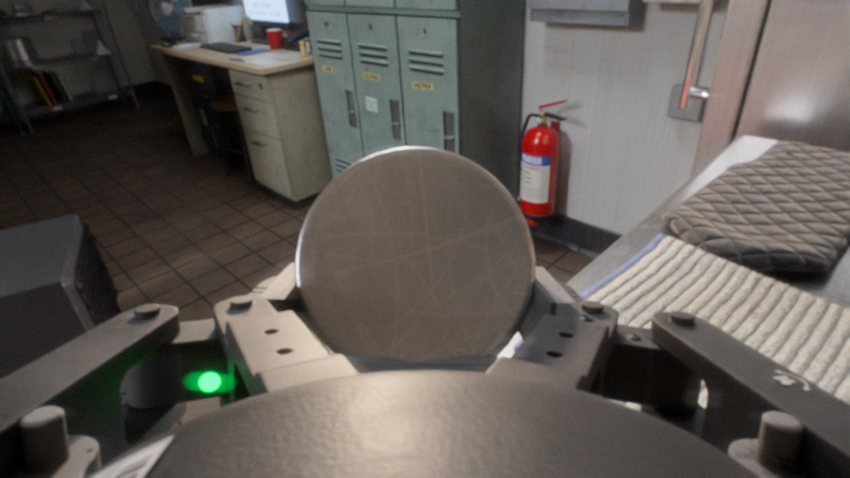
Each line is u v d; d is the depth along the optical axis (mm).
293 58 2407
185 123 3359
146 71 5129
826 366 314
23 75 4441
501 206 141
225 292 2006
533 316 139
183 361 105
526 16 1891
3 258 1356
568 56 1831
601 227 2021
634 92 1713
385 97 2047
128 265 2231
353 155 2387
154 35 4747
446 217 139
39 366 82
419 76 1859
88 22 4655
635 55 1662
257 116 2477
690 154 1661
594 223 2039
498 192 141
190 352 105
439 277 137
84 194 2979
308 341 83
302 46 2357
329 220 135
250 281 2066
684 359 99
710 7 812
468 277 138
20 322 1238
